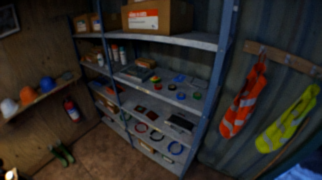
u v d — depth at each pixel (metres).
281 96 0.655
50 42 1.099
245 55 0.685
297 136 0.645
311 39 0.376
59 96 1.427
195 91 0.837
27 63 0.936
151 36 0.608
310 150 0.531
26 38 0.834
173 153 1.231
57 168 1.398
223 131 0.972
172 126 1.039
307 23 0.347
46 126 1.335
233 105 0.777
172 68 1.114
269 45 0.578
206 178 1.411
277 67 0.580
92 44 1.612
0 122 0.634
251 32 0.591
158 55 1.148
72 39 1.285
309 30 0.363
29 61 0.951
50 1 0.884
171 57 1.073
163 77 1.007
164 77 1.006
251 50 0.627
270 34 0.542
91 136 1.983
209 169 1.514
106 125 2.212
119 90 1.458
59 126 1.525
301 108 0.470
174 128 1.043
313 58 0.404
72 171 1.413
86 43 1.526
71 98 1.603
